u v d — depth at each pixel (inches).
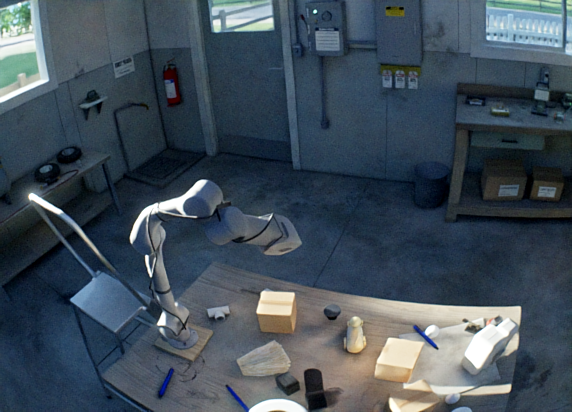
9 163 99.30
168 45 159.91
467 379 28.90
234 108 161.73
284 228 35.98
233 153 170.09
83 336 48.76
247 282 51.58
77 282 89.70
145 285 92.34
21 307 72.48
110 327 43.87
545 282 73.06
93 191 130.24
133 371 33.62
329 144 144.24
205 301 47.72
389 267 95.22
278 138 157.79
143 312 56.53
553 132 85.14
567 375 37.89
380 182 138.16
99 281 53.83
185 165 162.24
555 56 99.02
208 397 31.21
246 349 39.21
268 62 148.21
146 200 136.18
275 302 42.53
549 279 73.44
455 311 40.69
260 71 150.91
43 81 114.74
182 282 94.50
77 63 127.97
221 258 104.71
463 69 115.28
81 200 123.75
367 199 128.65
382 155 136.96
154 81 169.78
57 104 120.25
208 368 35.86
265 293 44.21
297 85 141.55
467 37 111.41
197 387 32.63
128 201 135.42
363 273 94.46
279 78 148.58
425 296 82.22
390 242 105.42
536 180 98.15
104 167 119.92
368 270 95.33
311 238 111.56
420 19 113.09
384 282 89.93
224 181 148.05
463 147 100.94
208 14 151.74
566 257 78.49
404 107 127.90
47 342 62.87
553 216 93.33
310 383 33.38
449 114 121.98
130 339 71.94
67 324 72.04
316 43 127.34
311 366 36.08
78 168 110.88
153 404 28.76
